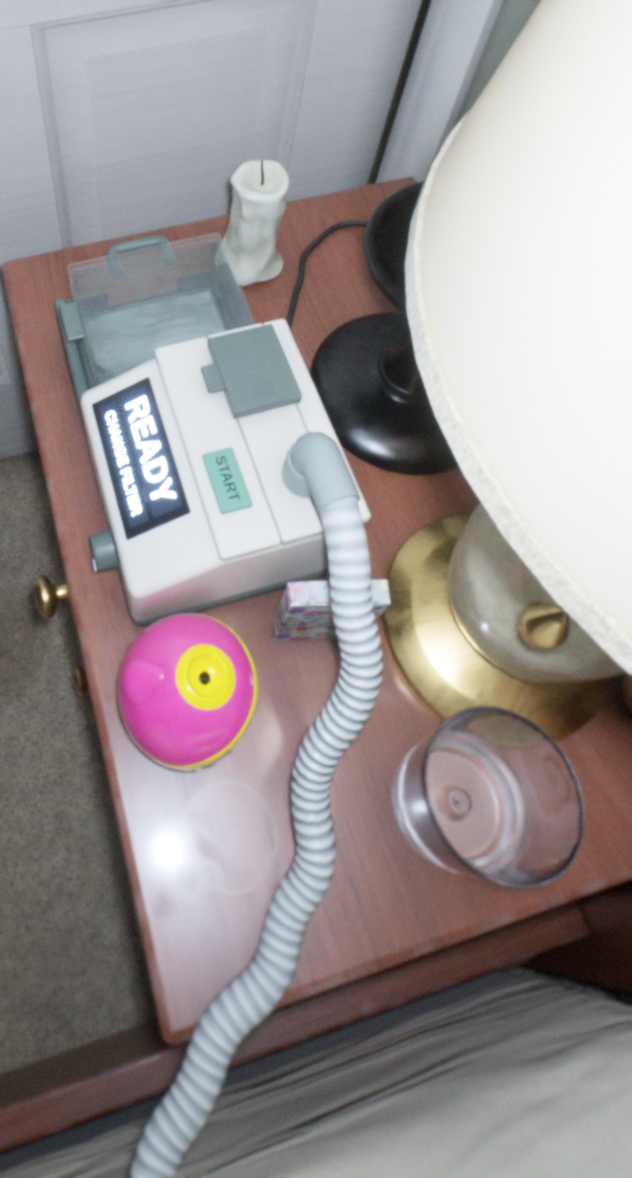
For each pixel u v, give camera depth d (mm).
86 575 582
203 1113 402
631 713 526
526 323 203
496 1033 535
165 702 457
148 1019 920
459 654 524
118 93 772
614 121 172
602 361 181
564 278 188
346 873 479
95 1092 617
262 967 429
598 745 516
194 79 783
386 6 766
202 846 487
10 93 734
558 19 204
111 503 520
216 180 909
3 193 833
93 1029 916
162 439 522
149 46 738
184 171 883
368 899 471
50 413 658
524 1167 413
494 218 218
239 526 477
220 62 774
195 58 762
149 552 494
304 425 517
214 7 729
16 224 876
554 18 208
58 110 777
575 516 199
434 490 617
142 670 469
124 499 515
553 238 192
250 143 875
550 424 199
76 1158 558
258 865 481
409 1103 466
